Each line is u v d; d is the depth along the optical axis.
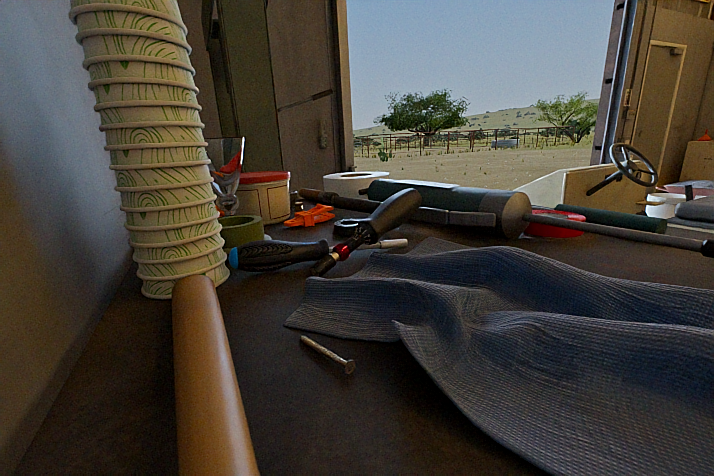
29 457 0.142
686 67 4.531
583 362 0.162
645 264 0.309
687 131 4.966
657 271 0.292
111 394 0.177
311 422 0.152
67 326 0.250
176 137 0.263
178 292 0.245
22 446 0.176
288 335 0.223
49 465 0.138
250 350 0.209
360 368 0.187
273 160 1.028
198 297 0.227
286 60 2.264
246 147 0.985
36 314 0.212
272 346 0.212
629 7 3.709
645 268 0.300
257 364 0.195
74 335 0.259
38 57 0.287
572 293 0.220
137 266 0.377
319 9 2.280
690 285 0.263
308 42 2.300
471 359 0.183
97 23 0.228
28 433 0.183
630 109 4.184
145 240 0.274
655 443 0.132
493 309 0.235
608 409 0.149
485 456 0.132
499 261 0.258
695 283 0.266
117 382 0.186
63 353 0.237
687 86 4.660
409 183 0.548
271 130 1.005
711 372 0.142
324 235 0.465
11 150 0.218
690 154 4.673
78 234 0.303
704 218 1.525
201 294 0.232
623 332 0.162
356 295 0.243
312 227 0.513
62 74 0.338
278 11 2.172
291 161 2.444
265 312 0.256
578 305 0.217
